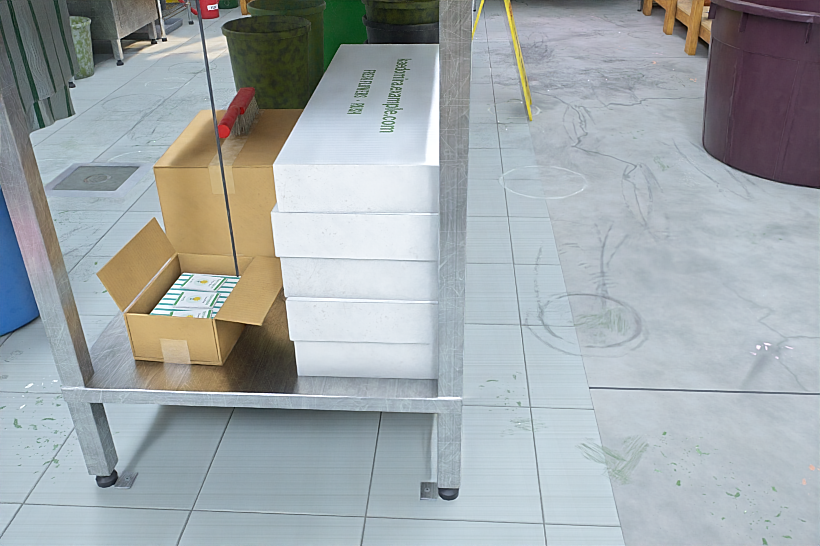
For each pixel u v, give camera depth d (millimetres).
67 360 1203
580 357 1670
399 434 1457
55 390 1589
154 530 1257
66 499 1321
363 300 1168
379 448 1424
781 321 1787
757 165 2538
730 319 1797
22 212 1075
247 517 1279
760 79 2409
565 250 2116
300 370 1241
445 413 1210
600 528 1250
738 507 1286
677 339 1727
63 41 1319
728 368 1628
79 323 1207
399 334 1188
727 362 1647
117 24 3919
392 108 1291
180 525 1266
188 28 4867
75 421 1267
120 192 2507
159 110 3318
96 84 3707
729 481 1339
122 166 2717
